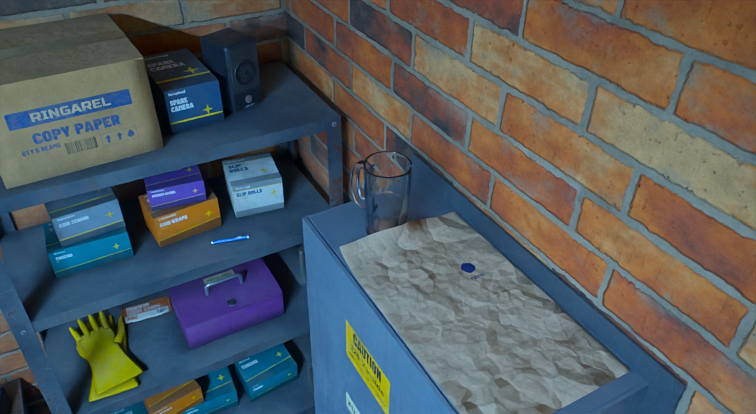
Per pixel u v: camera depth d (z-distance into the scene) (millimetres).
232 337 1743
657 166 733
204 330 1691
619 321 865
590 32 764
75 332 1719
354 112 1437
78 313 1377
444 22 1023
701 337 750
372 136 1388
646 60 705
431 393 833
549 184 908
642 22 696
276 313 1796
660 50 686
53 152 1197
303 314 1814
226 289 1770
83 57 1188
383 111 1306
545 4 816
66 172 1230
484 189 1058
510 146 962
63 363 1669
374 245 1042
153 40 1505
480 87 987
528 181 948
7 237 1555
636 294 822
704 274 720
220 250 1522
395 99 1244
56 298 1389
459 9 978
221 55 1361
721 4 614
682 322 769
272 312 1786
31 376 1854
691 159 691
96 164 1254
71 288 1414
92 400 1569
